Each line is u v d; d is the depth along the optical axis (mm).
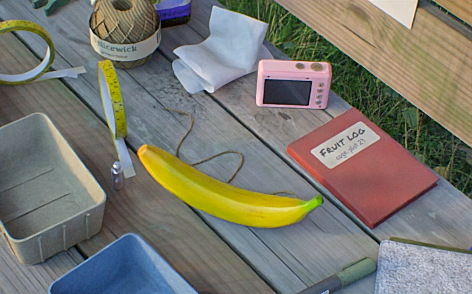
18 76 1068
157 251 913
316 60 2116
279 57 1121
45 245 874
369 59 1010
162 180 908
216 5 1184
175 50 1071
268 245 924
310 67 1025
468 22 865
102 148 1005
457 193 983
